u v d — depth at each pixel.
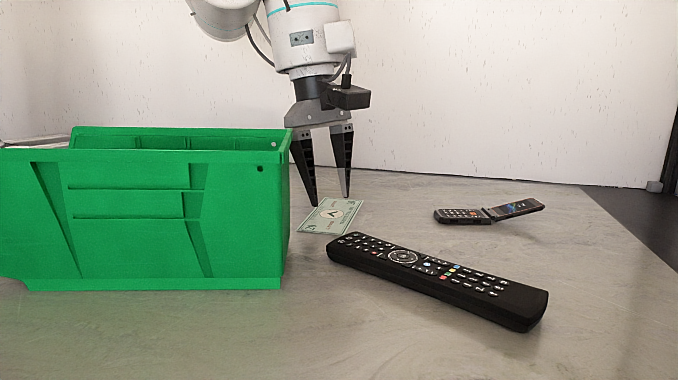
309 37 0.537
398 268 0.413
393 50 0.845
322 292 0.407
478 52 0.810
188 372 0.297
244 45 0.907
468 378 0.298
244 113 0.948
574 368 0.310
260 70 0.918
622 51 0.755
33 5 0.998
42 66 1.038
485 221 0.593
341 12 0.843
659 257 0.505
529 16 0.775
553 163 0.828
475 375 0.301
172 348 0.322
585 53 0.765
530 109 0.818
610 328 0.360
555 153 0.822
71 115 1.059
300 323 0.357
